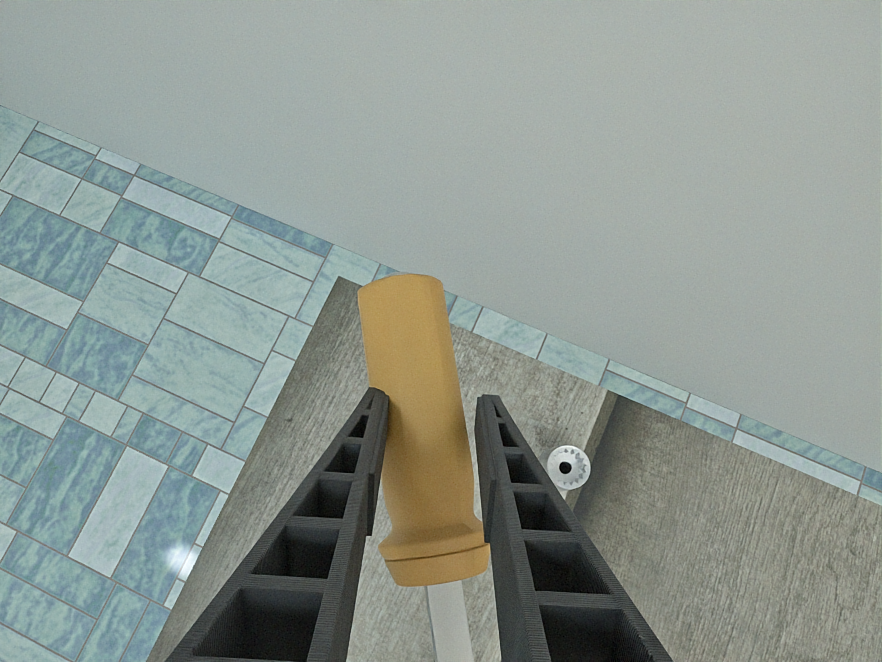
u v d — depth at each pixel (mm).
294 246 505
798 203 214
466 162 286
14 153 531
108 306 497
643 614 434
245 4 243
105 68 364
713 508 449
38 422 478
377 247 463
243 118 347
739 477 453
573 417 466
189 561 451
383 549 138
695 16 162
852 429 394
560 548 92
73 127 509
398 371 143
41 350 491
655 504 450
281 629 80
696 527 446
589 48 188
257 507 458
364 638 435
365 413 131
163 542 455
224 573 448
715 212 240
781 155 196
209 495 462
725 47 167
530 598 79
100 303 498
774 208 222
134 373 484
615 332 415
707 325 341
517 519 96
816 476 453
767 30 157
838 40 151
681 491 452
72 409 479
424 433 140
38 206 519
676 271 298
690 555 442
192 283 500
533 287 401
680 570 440
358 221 426
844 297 256
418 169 314
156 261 505
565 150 244
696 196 235
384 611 439
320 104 294
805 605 432
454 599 139
